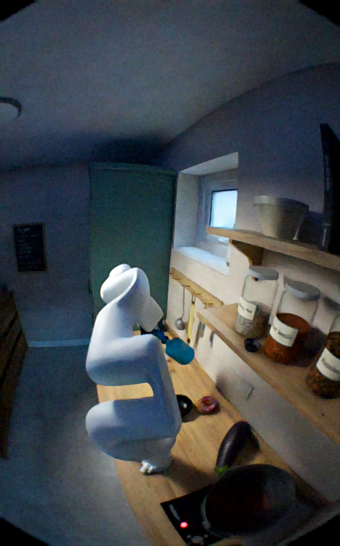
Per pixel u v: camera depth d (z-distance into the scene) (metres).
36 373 1.690
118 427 0.224
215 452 0.524
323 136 0.197
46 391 1.493
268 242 0.366
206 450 0.539
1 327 1.406
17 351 1.680
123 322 0.360
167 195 1.238
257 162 0.568
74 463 0.811
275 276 0.452
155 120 0.906
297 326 0.378
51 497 0.377
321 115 0.273
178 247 1.311
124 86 0.540
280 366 0.378
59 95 0.504
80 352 2.252
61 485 0.544
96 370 0.261
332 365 0.238
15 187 1.540
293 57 0.193
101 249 1.175
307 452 0.292
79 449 0.967
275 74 0.324
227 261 0.868
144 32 0.218
